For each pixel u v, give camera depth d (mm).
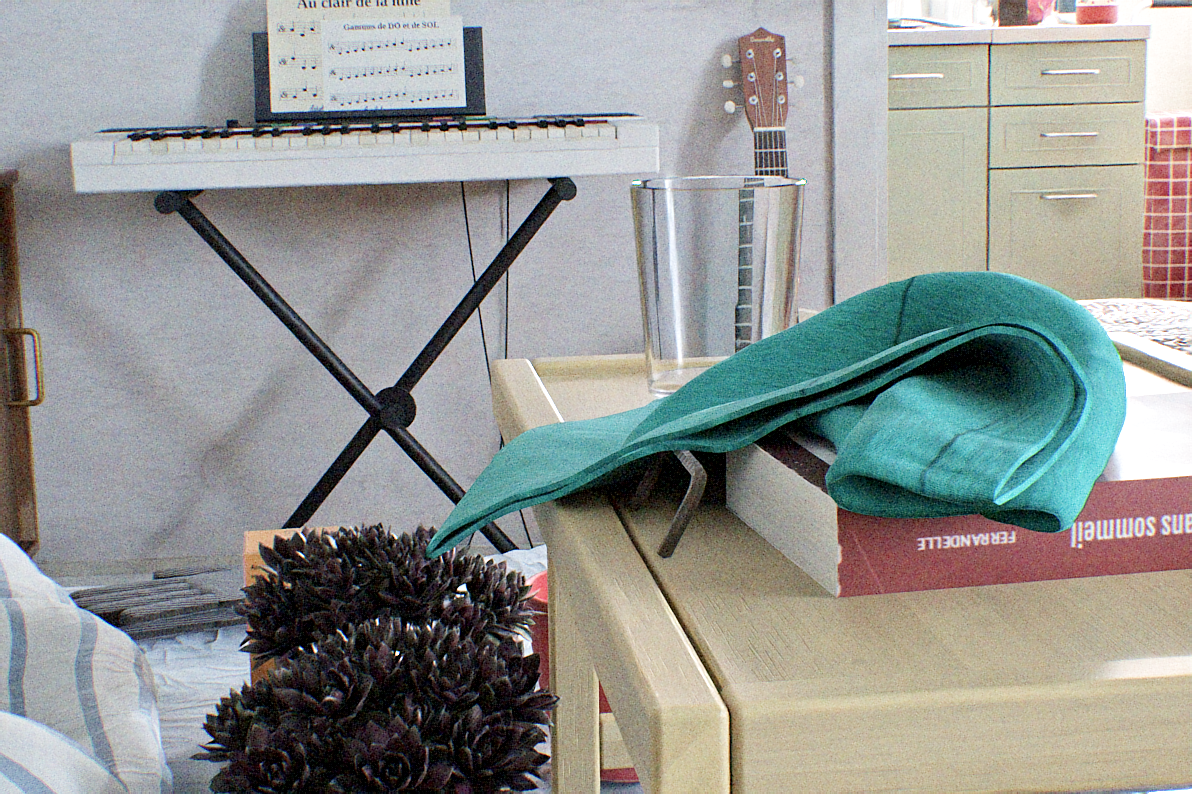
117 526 3283
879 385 592
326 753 811
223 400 3260
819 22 3221
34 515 3226
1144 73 5206
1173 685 469
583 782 962
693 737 457
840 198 3255
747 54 3175
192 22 3157
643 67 3215
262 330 3245
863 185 3254
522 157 2876
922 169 5210
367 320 3254
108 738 970
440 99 3112
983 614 530
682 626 537
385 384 3273
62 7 3141
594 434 734
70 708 1012
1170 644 501
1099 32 5160
